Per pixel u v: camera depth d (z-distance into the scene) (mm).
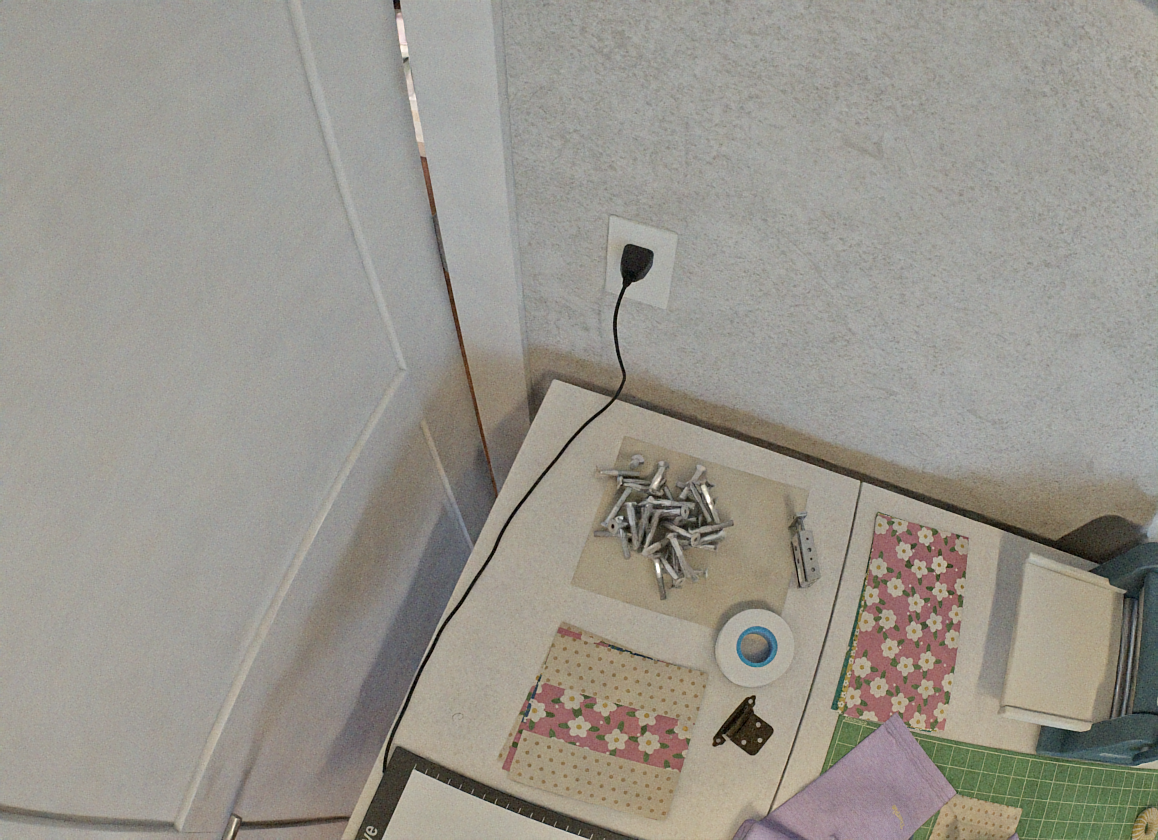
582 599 723
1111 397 556
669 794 609
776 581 728
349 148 550
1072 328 520
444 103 589
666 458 806
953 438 730
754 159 544
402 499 967
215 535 550
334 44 467
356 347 710
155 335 414
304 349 614
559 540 757
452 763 630
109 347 372
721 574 734
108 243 343
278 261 531
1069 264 470
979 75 384
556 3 481
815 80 456
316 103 493
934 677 657
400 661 1169
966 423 699
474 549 751
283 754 782
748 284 672
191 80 356
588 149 605
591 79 536
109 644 424
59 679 365
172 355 439
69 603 374
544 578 735
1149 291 437
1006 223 475
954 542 739
